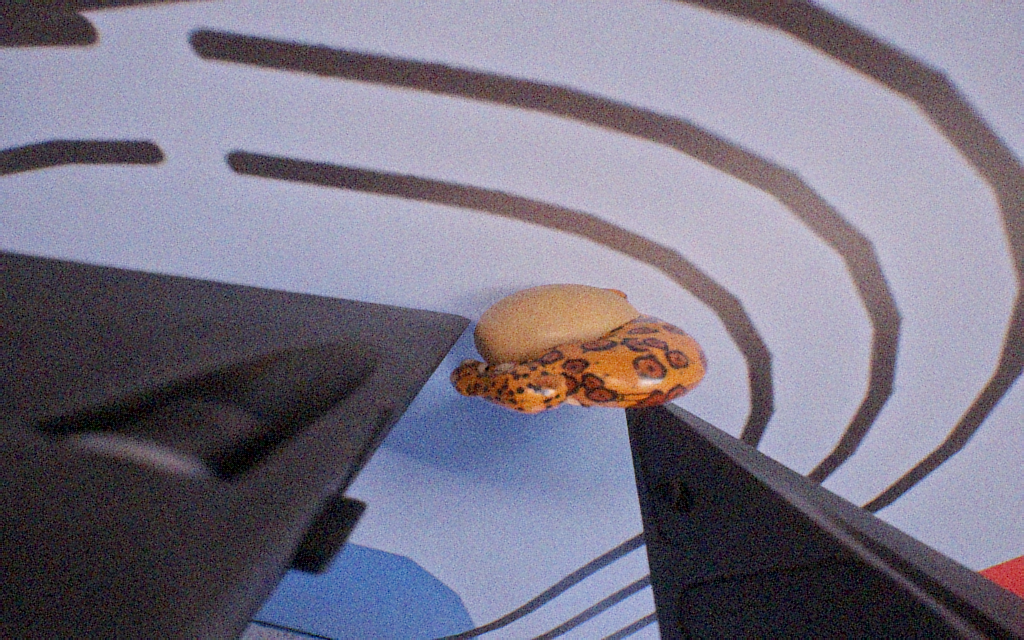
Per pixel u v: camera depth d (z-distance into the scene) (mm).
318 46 63
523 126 67
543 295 59
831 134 65
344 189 74
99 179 75
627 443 100
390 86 65
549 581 131
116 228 80
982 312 78
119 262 83
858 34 58
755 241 74
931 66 60
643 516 51
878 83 61
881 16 57
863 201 69
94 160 74
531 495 111
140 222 79
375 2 60
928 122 63
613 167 69
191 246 81
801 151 66
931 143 65
